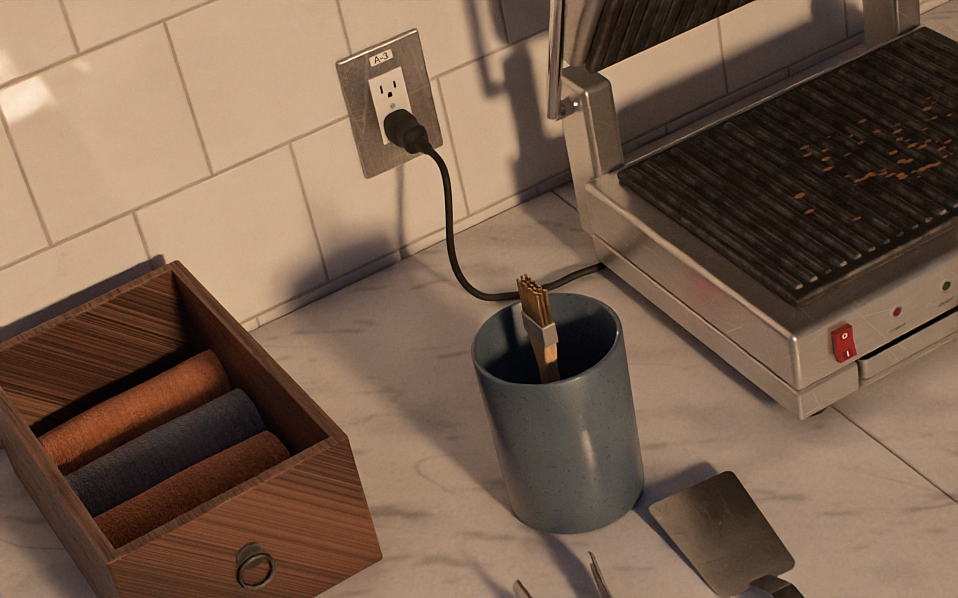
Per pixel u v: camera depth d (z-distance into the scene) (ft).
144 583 4.478
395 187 5.845
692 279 5.111
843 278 4.858
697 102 6.301
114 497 5.024
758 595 4.505
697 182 5.322
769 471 4.851
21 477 5.313
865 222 5.032
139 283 5.357
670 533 4.683
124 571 4.432
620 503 4.773
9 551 5.153
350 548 4.775
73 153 5.256
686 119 6.309
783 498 4.760
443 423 5.257
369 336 5.659
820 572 4.529
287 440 5.059
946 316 5.008
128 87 5.252
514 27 5.805
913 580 4.453
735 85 6.351
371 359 5.563
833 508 4.698
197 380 5.318
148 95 5.292
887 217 5.032
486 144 5.946
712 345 5.178
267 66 5.439
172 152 5.408
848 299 4.824
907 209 5.035
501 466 4.799
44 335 5.263
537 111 5.988
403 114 5.664
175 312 5.458
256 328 5.817
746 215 5.144
